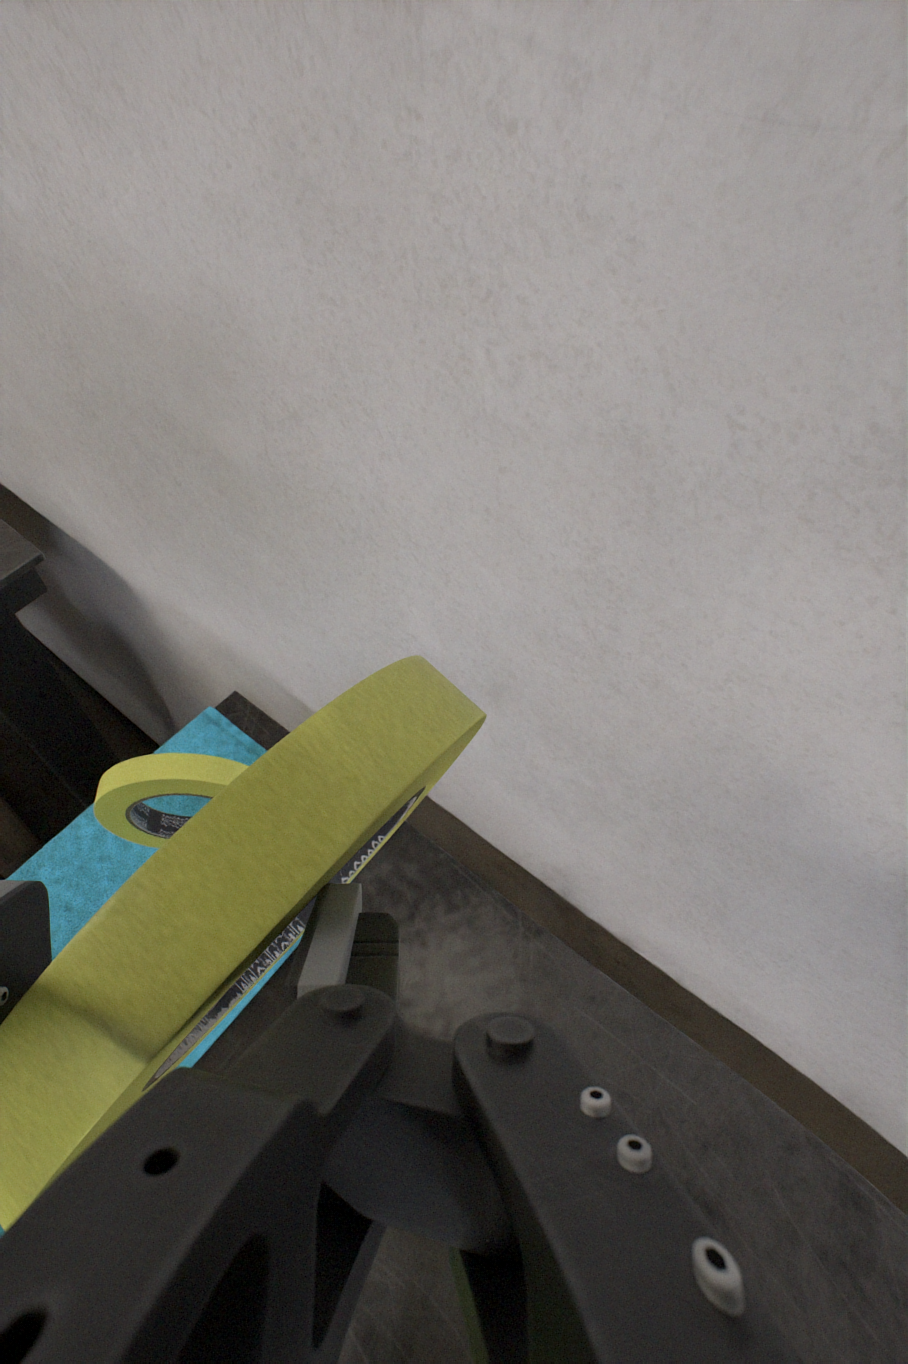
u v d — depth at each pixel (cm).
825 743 29.3
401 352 30.4
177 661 92.7
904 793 28.2
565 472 28.9
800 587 25.2
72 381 55.3
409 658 13.7
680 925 48.8
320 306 31.8
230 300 35.7
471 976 50.0
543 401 27.3
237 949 9.3
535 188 21.9
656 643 32.0
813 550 24.0
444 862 54.9
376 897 53.2
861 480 21.3
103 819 48.9
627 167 19.8
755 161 17.9
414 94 22.4
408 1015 48.4
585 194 21.0
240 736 61.0
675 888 45.8
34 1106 9.5
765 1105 45.2
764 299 19.7
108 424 56.3
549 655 38.0
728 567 26.8
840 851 33.0
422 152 23.5
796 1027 47.5
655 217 20.2
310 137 26.0
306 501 44.0
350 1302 6.7
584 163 20.4
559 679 38.8
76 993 9.2
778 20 16.7
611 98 19.0
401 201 25.3
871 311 18.3
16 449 77.7
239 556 56.6
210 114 28.5
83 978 9.2
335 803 10.4
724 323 20.9
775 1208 42.4
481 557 36.2
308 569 50.1
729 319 20.7
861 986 39.1
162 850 9.6
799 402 21.0
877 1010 39.7
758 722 31.1
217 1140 5.0
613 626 33.1
